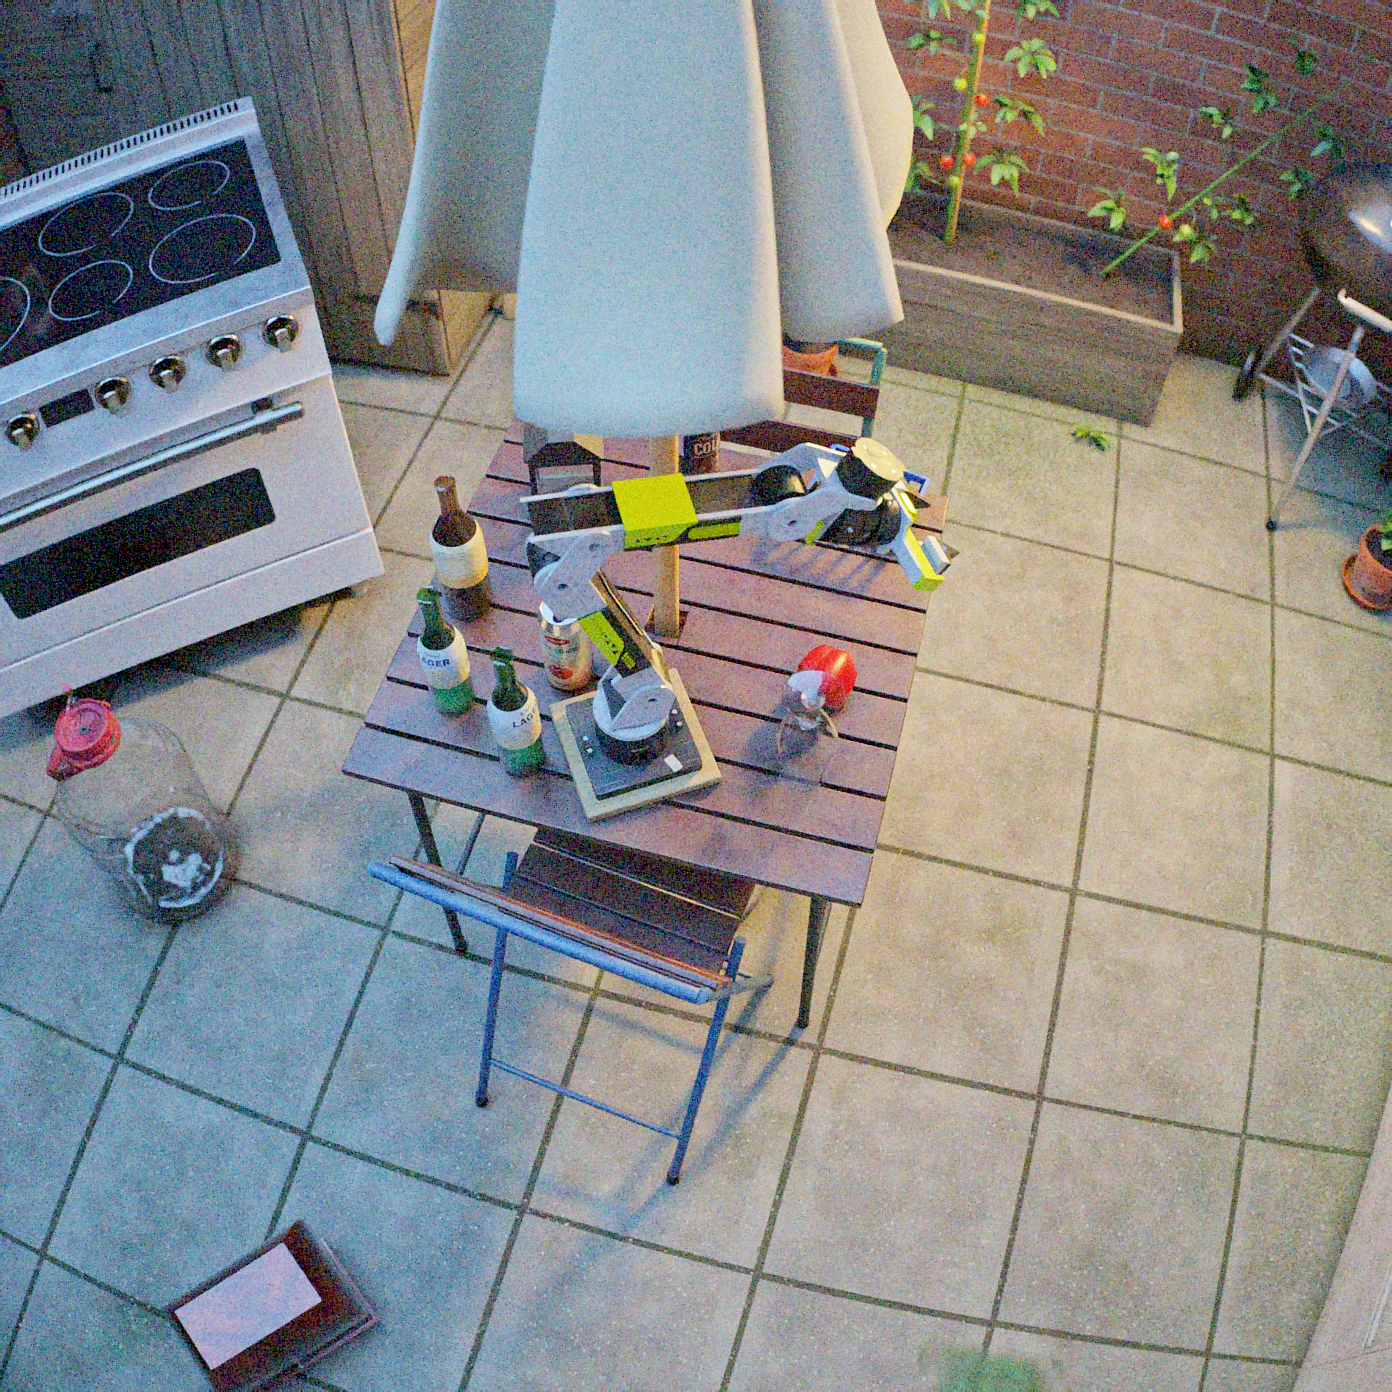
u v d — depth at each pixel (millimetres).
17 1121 2050
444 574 1700
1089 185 2873
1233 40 2397
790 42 949
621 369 960
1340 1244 1926
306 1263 1747
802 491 1314
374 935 2288
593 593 1342
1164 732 2530
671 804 1636
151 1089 2105
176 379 1908
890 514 1384
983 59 2670
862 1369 1860
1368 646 2657
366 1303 1891
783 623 1783
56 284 1960
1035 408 3044
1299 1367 1805
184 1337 1666
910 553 1392
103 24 2319
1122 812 2429
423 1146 2072
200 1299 1692
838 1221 2004
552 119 906
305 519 2341
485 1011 2212
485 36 963
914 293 2906
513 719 1537
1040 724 2541
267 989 2224
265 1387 1790
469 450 2953
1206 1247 1947
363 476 2912
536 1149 2074
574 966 2262
